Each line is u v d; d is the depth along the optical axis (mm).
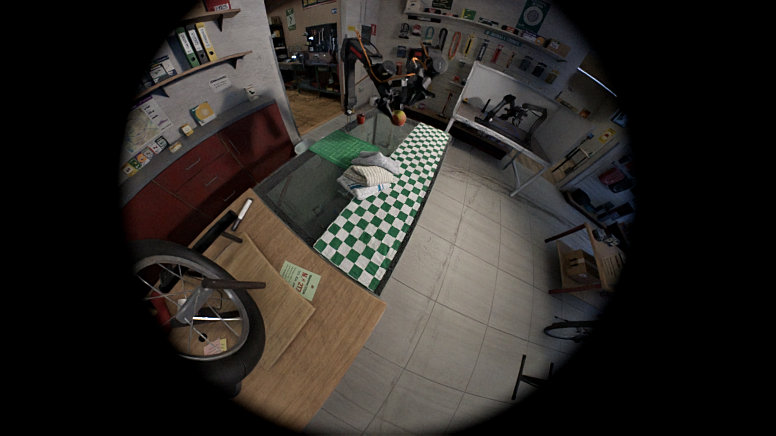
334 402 467
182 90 583
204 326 180
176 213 684
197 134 736
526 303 891
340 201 1099
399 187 531
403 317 895
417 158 647
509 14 963
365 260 364
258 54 963
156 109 464
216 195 1001
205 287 128
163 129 569
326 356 212
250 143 1130
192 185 767
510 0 824
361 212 454
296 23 2481
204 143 753
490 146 2293
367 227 424
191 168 722
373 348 743
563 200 1857
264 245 353
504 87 1487
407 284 1057
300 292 294
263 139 1237
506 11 956
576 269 791
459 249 1264
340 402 472
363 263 359
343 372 194
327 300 293
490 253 1238
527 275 1067
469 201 1647
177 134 691
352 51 509
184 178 691
